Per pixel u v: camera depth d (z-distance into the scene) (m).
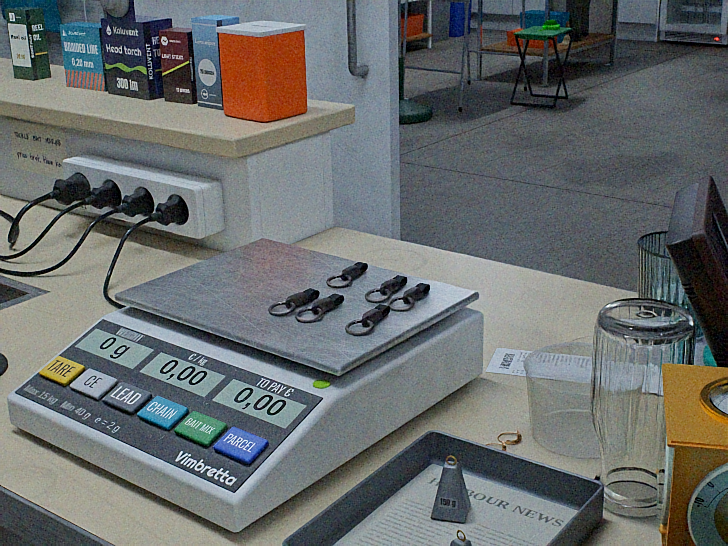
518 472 0.807
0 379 1.019
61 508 0.806
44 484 0.839
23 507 0.818
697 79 7.332
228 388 0.846
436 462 0.849
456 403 0.950
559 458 0.857
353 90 2.588
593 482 0.769
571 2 7.673
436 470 0.838
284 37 1.303
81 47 1.538
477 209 4.616
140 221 1.272
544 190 4.867
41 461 0.872
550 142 5.728
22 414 0.900
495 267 1.276
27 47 1.620
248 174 1.285
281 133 1.303
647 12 8.901
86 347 0.937
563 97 6.807
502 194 4.823
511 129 6.040
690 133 5.845
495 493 0.805
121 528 0.779
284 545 0.704
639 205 4.616
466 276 1.250
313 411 0.803
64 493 0.826
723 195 4.727
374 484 0.788
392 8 2.473
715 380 0.679
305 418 0.799
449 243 4.200
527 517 0.774
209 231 1.315
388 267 1.285
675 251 0.730
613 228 4.328
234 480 0.762
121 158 1.425
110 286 1.246
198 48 1.390
